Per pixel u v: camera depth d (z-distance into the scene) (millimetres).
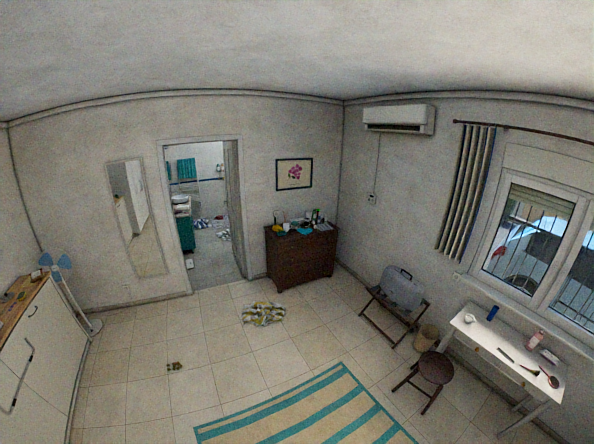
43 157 1302
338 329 2244
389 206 2378
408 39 745
